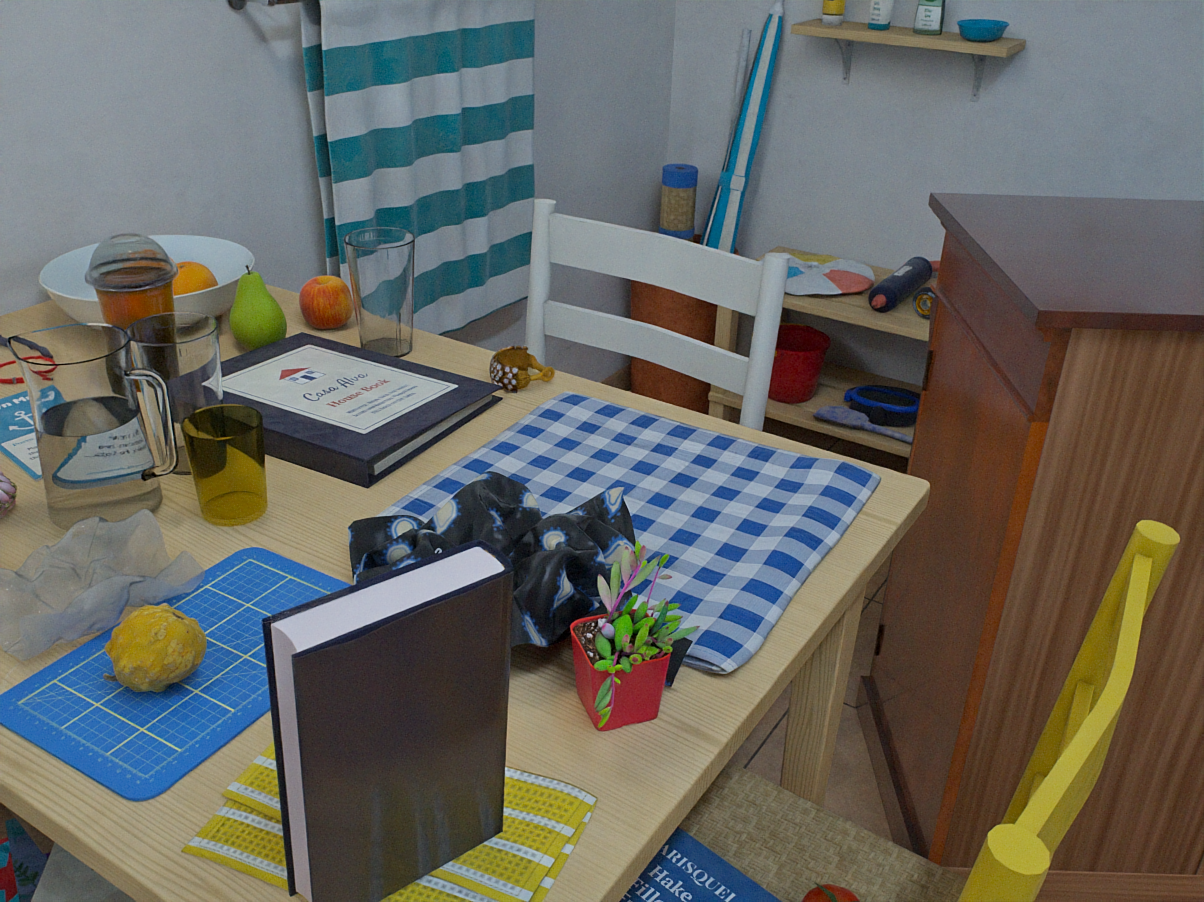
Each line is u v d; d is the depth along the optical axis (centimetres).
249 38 174.2
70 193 156.3
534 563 88.5
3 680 86.1
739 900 101.9
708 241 281.0
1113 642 81.5
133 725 81.6
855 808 177.1
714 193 292.7
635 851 73.1
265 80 179.1
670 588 98.4
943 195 156.1
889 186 266.4
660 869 104.7
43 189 152.8
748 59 273.4
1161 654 139.7
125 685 83.6
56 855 107.8
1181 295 122.0
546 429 124.4
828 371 286.3
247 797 75.8
